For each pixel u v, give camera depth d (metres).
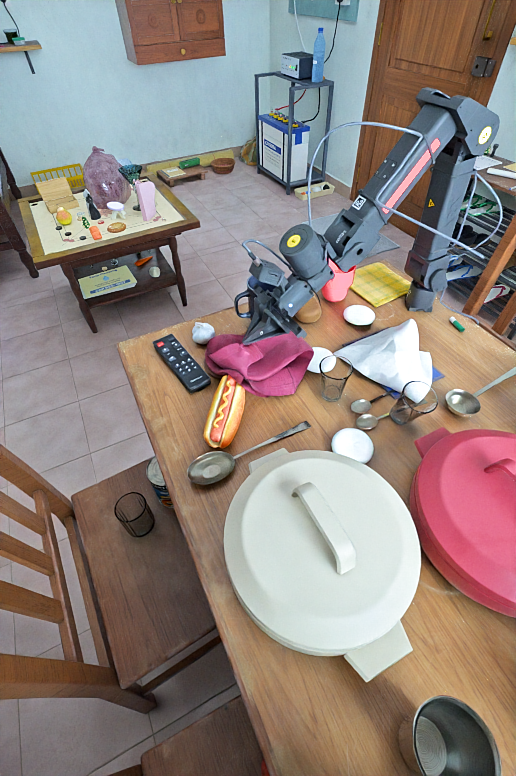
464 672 0.441
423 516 0.481
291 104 2.703
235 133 3.668
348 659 0.396
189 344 0.833
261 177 3.442
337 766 0.392
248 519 0.449
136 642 0.719
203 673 1.045
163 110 3.286
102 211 1.913
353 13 2.398
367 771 0.389
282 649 0.460
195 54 2.873
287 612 0.386
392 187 0.603
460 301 2.138
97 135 3.196
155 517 0.882
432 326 0.853
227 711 0.650
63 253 1.608
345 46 2.570
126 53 2.928
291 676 0.442
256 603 0.399
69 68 2.849
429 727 0.409
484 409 0.694
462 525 0.453
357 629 0.379
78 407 1.690
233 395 0.682
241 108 3.547
